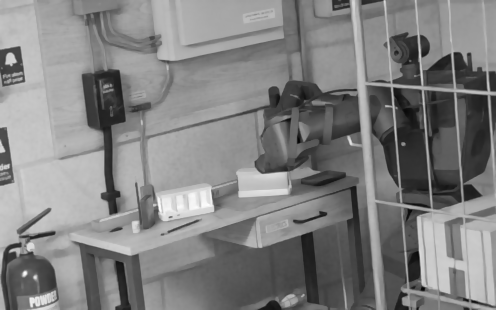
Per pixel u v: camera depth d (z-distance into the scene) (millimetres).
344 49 4849
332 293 4926
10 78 4008
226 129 4543
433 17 5120
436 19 5131
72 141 4145
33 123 4076
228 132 4550
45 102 4095
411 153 3865
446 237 2989
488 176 5124
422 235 3051
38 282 3940
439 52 5159
